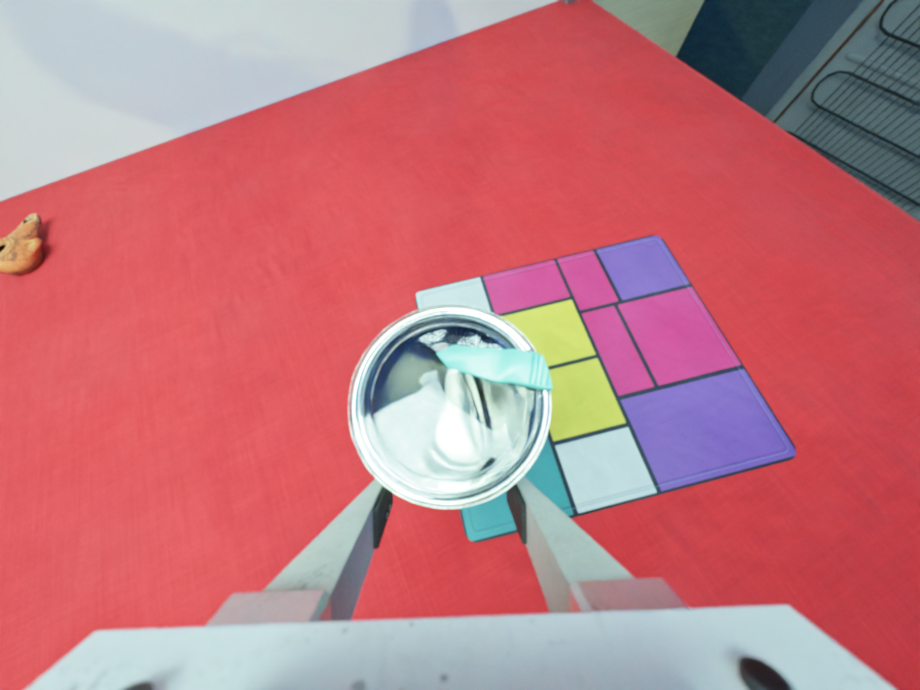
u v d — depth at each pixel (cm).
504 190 49.6
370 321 42.0
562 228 46.0
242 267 47.0
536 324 40.2
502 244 45.5
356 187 52.0
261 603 6.9
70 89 49.4
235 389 39.5
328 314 42.9
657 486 32.3
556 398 36.4
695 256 42.7
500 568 30.5
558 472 33.4
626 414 35.2
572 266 43.2
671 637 5.2
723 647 5.0
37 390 41.3
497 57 63.7
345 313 42.8
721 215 45.0
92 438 38.3
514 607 29.3
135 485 35.8
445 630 5.4
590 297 41.2
